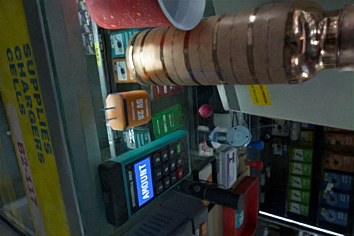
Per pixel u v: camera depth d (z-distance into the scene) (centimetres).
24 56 27.6
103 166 27.4
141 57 28.7
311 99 34.2
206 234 35.7
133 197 30.1
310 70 20.2
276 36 19.6
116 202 27.9
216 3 32.7
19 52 28.1
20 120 32.7
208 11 34.3
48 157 30.3
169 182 35.6
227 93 43.7
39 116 29.0
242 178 69.3
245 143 45.5
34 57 25.0
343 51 18.2
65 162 26.5
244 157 65.0
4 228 49.1
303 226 167.2
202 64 24.4
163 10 19.2
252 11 21.7
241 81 24.0
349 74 28.8
